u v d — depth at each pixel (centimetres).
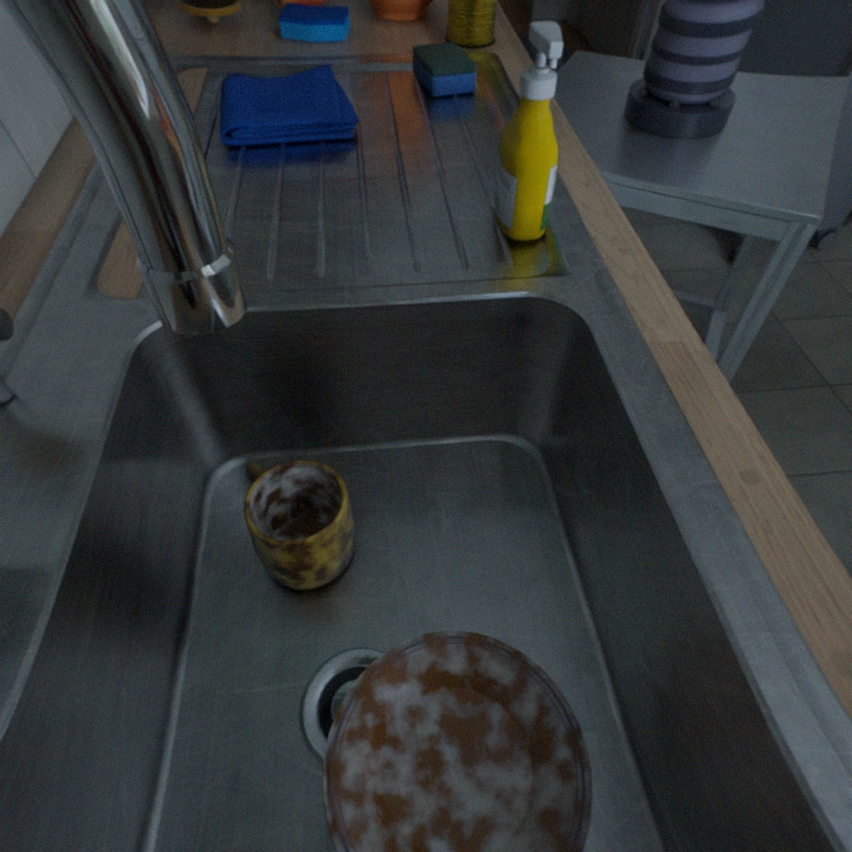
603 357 47.3
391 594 52.2
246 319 50.7
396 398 59.0
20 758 30.3
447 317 52.9
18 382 44.0
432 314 52.5
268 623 50.4
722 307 175.6
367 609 51.3
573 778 42.0
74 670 34.7
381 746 43.9
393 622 50.6
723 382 45.6
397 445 63.1
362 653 48.8
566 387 55.0
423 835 40.6
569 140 72.1
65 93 12.4
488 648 47.7
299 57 87.2
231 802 42.1
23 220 58.3
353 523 51.7
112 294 51.3
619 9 318.5
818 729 29.7
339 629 50.2
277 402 57.6
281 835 40.9
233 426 58.9
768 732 30.0
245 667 48.1
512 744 44.3
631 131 120.1
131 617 41.7
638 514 42.3
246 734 44.9
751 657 31.8
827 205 205.1
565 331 53.0
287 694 46.8
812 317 196.1
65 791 33.3
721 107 116.4
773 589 34.2
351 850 39.1
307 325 51.8
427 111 77.3
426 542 55.6
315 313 51.1
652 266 55.4
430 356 55.8
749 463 40.5
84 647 35.8
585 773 42.2
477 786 42.5
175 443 52.9
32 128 63.9
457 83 80.0
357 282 53.8
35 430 41.1
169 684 46.3
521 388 59.5
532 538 56.1
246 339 52.1
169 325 16.5
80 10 11.3
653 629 40.9
